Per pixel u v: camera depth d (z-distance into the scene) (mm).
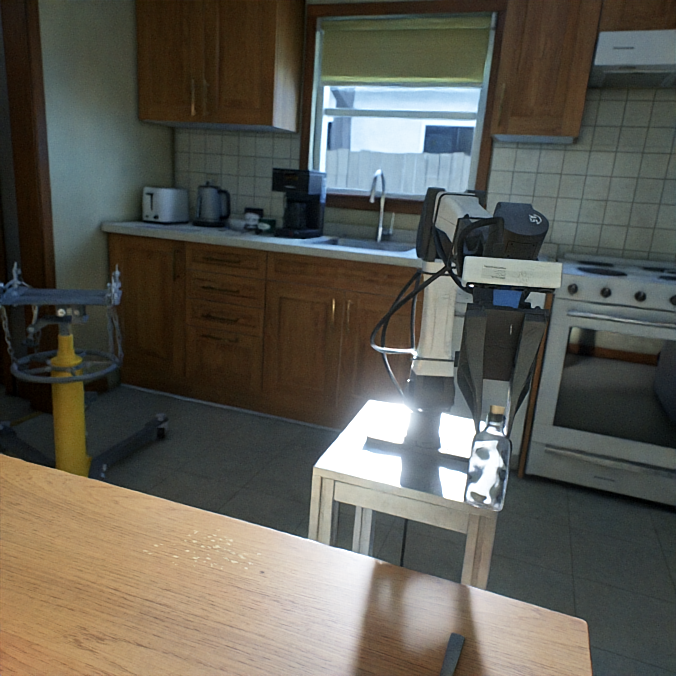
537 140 2646
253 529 755
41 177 2552
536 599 1771
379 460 998
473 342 578
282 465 2477
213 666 543
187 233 2782
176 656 551
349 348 2667
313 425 2892
